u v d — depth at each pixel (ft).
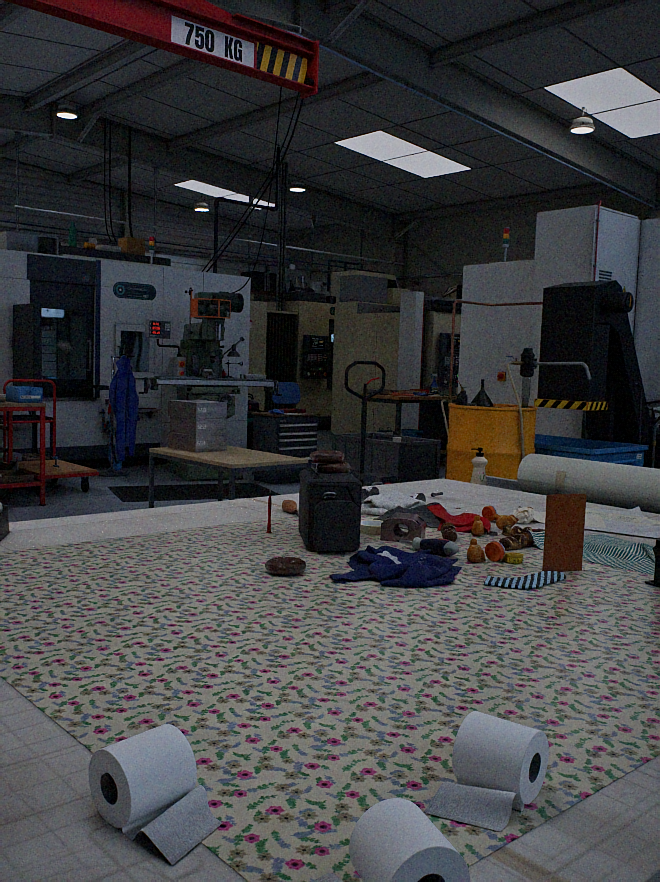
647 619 5.265
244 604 5.298
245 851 2.638
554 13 28.130
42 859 2.568
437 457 22.648
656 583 6.104
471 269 24.964
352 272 53.412
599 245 21.710
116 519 7.922
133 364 33.331
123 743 2.806
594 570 6.513
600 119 37.618
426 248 58.626
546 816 2.904
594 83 33.830
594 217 21.449
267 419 28.284
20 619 4.853
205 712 3.664
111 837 2.698
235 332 33.952
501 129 35.397
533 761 3.052
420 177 49.364
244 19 14.804
